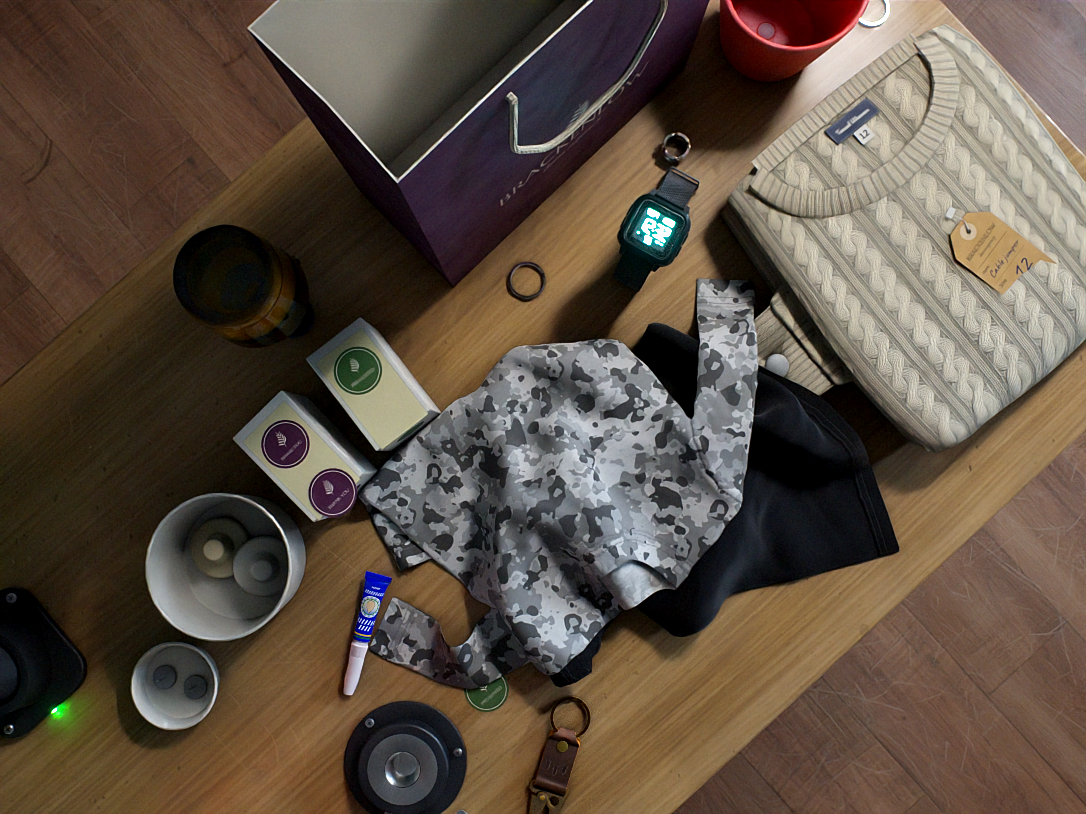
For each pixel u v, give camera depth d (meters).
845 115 0.734
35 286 1.705
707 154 0.782
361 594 0.763
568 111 0.616
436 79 0.714
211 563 0.753
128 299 0.776
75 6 1.732
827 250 0.726
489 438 0.747
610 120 0.729
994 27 1.728
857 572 0.764
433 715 0.755
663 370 0.763
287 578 0.702
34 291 1.704
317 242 0.778
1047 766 1.658
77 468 0.769
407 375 0.716
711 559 0.727
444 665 0.755
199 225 0.779
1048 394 0.771
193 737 0.757
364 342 0.698
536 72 0.506
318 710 0.759
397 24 0.599
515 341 0.774
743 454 0.725
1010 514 1.681
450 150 0.500
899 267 0.724
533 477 0.732
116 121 1.720
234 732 0.758
